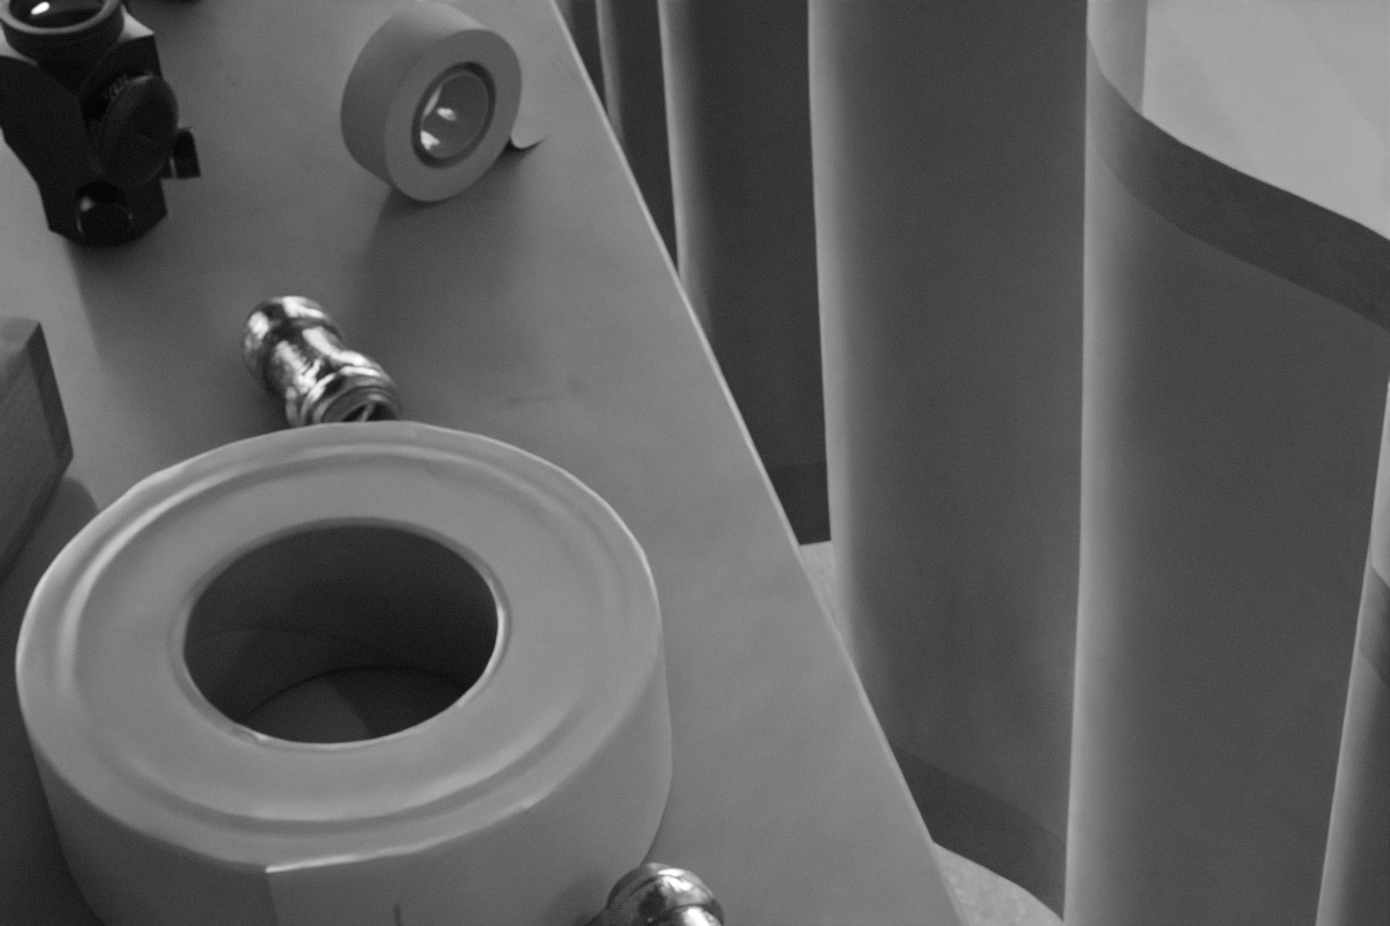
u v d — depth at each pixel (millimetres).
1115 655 1318
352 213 1037
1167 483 1225
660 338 1006
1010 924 1834
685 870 843
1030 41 1365
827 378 1591
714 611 935
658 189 1904
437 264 1023
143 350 993
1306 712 1264
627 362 999
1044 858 1718
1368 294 1106
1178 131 2284
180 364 989
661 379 995
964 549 1595
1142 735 1333
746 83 1670
